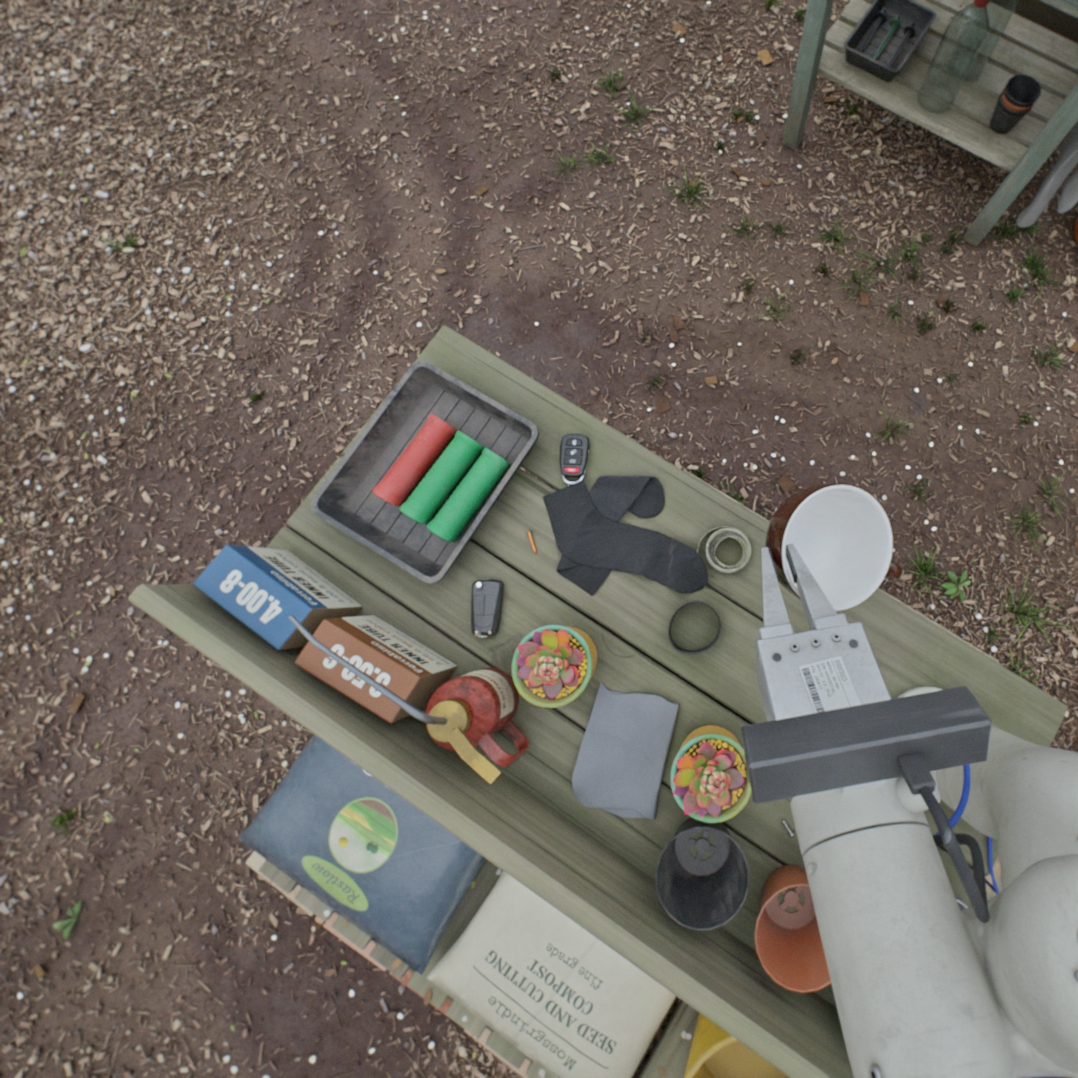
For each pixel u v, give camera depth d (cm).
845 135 186.2
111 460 161.2
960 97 157.1
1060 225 179.3
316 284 172.9
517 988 116.8
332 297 172.3
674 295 172.8
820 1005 63.0
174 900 138.0
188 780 144.2
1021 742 50.6
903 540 158.6
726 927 66.2
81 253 173.5
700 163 182.5
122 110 184.9
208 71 187.8
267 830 124.0
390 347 168.0
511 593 74.0
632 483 75.6
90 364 165.9
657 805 68.8
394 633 70.8
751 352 169.5
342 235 176.6
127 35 190.6
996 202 159.2
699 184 180.1
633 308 172.4
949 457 163.4
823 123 186.9
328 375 166.4
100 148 182.7
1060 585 156.8
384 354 168.0
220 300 170.6
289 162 181.8
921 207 180.7
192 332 168.9
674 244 176.9
